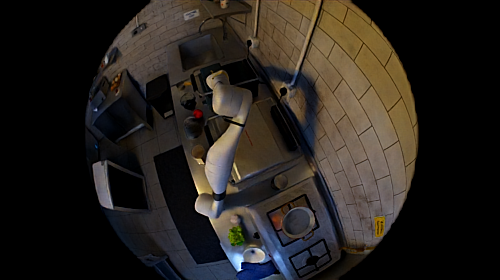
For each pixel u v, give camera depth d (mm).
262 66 1164
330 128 702
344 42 402
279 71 958
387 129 366
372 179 489
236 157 811
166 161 1837
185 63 1582
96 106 1054
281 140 939
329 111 666
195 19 1269
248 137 851
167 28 1188
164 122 2033
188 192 1728
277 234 699
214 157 510
